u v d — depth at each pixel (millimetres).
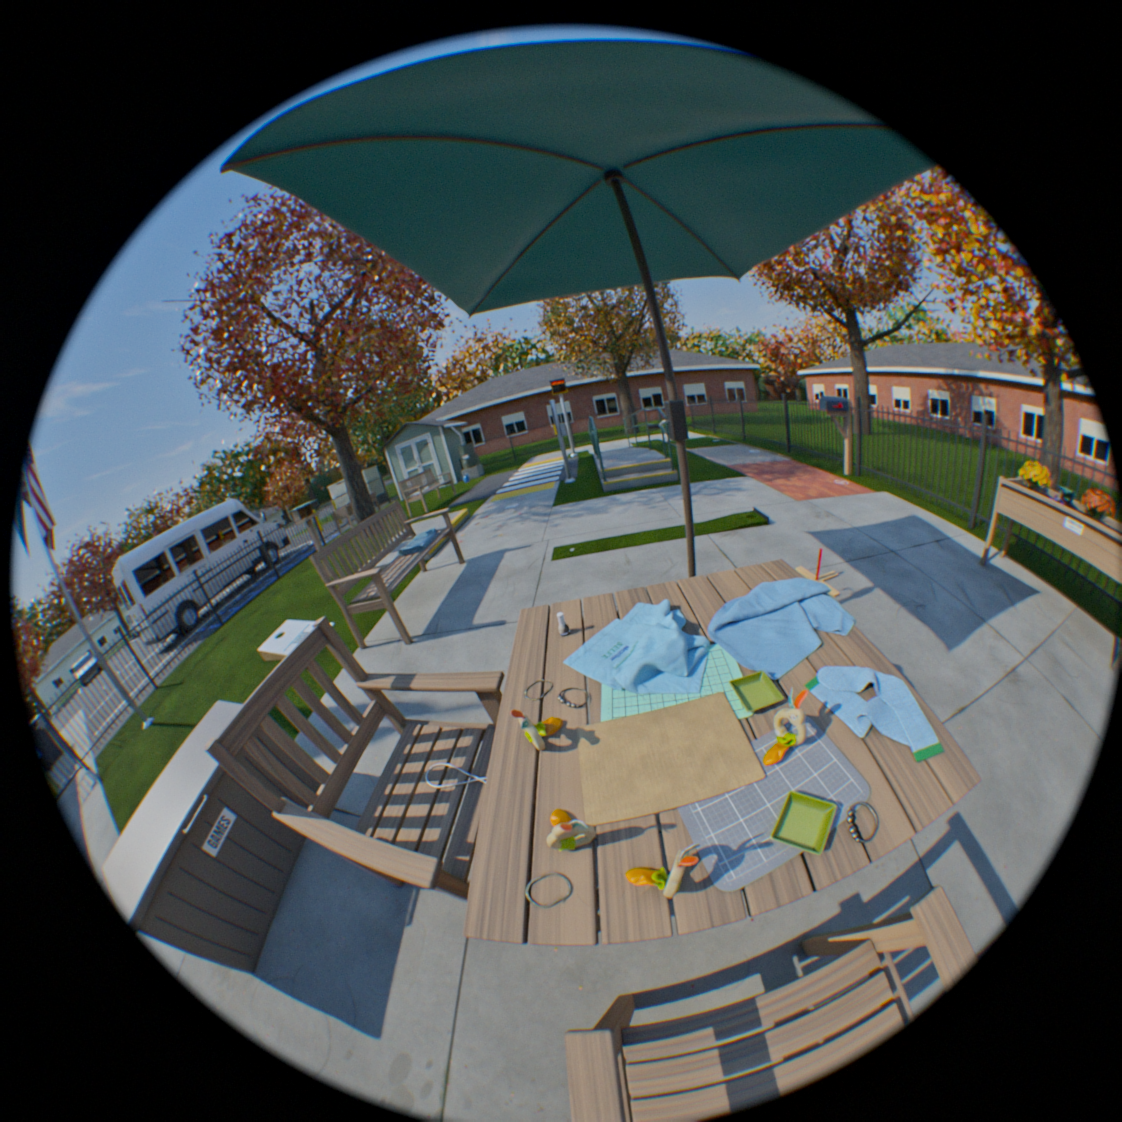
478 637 2285
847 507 2889
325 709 820
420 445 10239
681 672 656
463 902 762
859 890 452
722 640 728
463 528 5021
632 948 565
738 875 293
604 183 685
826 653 592
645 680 679
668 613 839
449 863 595
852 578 1842
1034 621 694
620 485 5039
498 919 298
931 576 1529
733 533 2885
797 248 4520
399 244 626
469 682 916
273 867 686
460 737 1076
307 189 232
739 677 618
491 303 1528
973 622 1032
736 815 376
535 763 560
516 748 595
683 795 432
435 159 351
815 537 2475
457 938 631
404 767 907
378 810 739
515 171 516
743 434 7749
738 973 396
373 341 3974
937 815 203
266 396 3916
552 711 667
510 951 594
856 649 565
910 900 311
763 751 457
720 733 515
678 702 609
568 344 11707
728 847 336
